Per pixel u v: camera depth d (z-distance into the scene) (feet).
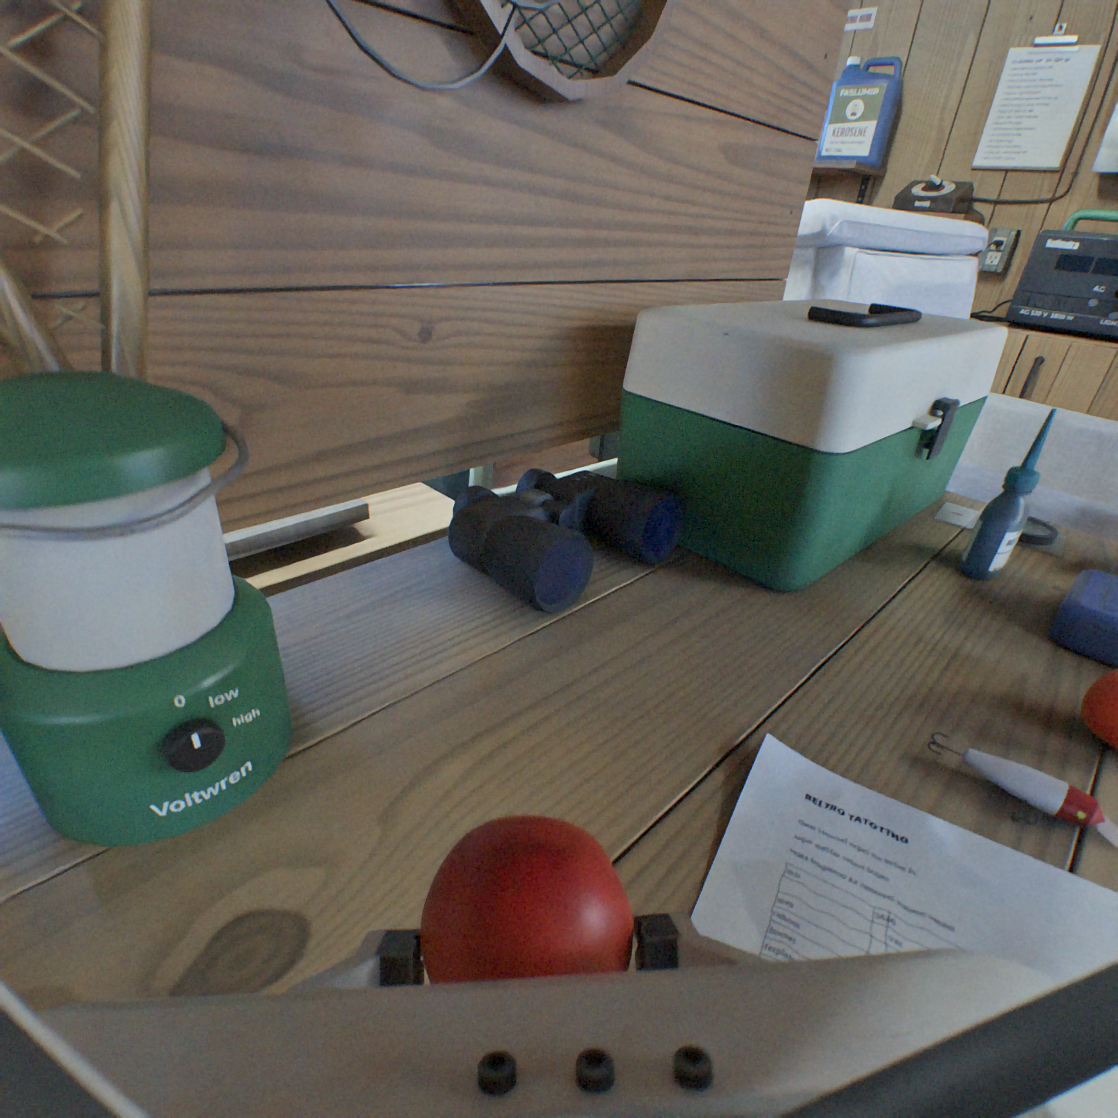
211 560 0.816
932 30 5.803
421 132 1.230
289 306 1.185
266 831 0.869
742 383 1.436
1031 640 1.437
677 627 1.387
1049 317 5.127
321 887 0.804
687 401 1.556
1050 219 5.624
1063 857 0.919
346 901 0.790
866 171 6.115
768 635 1.384
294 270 1.166
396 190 1.242
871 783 1.024
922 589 1.616
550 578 1.506
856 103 5.976
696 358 1.509
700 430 1.552
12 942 0.713
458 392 1.551
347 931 0.757
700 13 1.615
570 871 0.500
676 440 1.618
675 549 1.719
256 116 1.027
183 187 0.996
